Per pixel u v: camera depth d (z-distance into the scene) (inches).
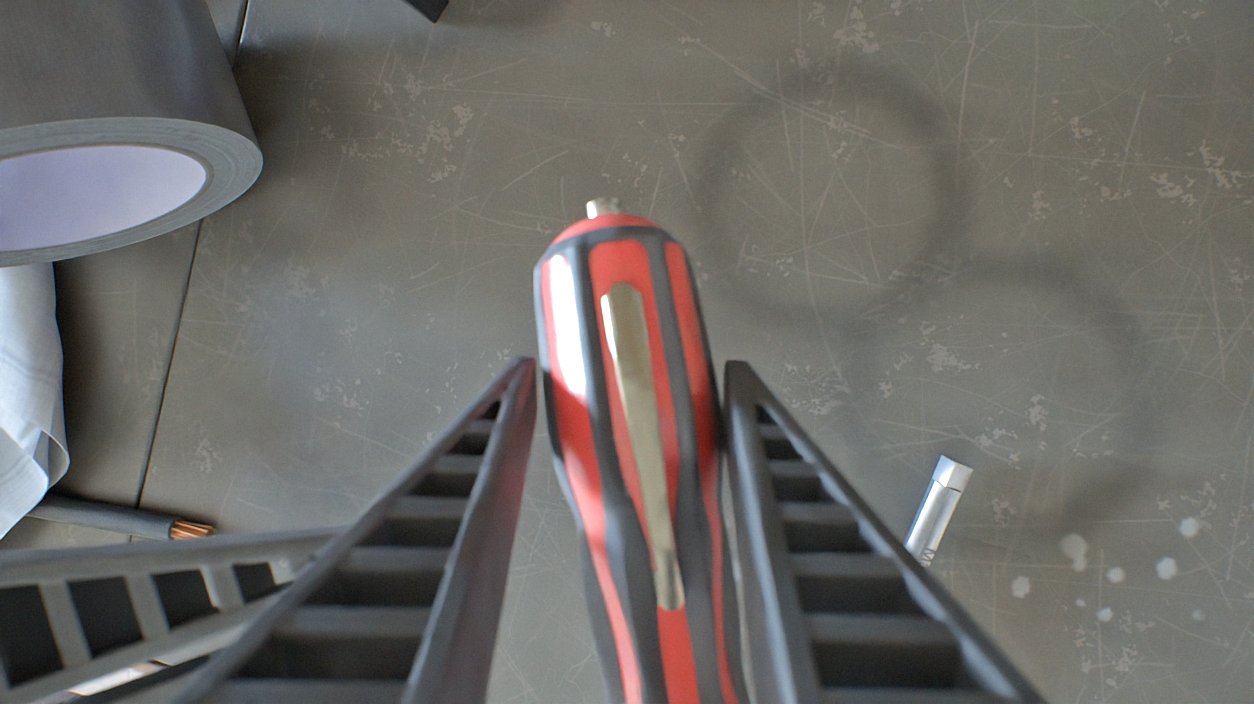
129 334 12.93
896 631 3.86
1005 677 3.61
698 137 11.52
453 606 3.96
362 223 12.30
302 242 12.45
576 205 11.81
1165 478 10.78
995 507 11.11
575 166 11.79
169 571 5.77
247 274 12.60
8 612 5.55
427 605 4.34
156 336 12.86
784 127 11.34
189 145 10.22
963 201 11.03
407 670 3.93
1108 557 10.92
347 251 12.35
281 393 12.59
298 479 12.60
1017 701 3.51
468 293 12.09
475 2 11.92
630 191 11.68
